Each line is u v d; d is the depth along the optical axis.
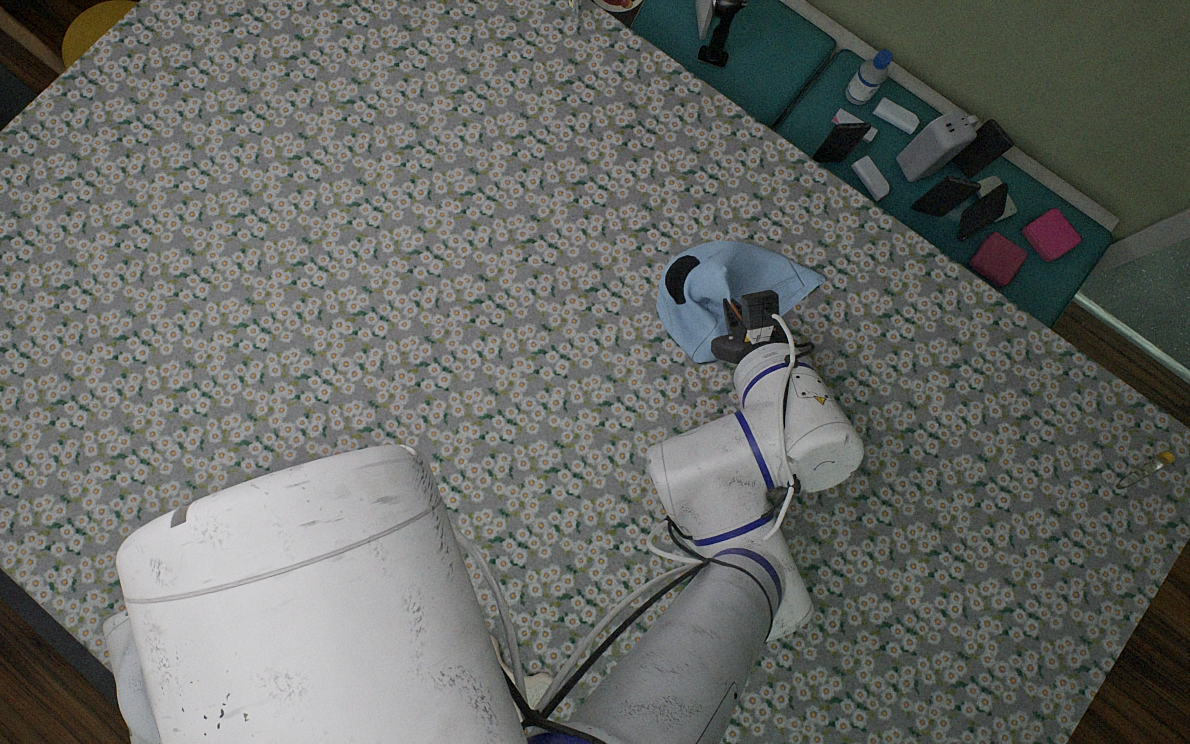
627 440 0.987
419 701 0.213
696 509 0.729
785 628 0.691
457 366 1.003
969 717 0.923
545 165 1.066
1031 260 1.388
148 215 1.040
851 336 1.022
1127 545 0.970
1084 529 0.973
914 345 1.021
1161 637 1.699
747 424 0.728
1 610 1.665
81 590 0.935
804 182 1.068
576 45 1.107
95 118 1.069
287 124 1.072
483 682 0.238
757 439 0.715
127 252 1.028
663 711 0.384
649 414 0.994
